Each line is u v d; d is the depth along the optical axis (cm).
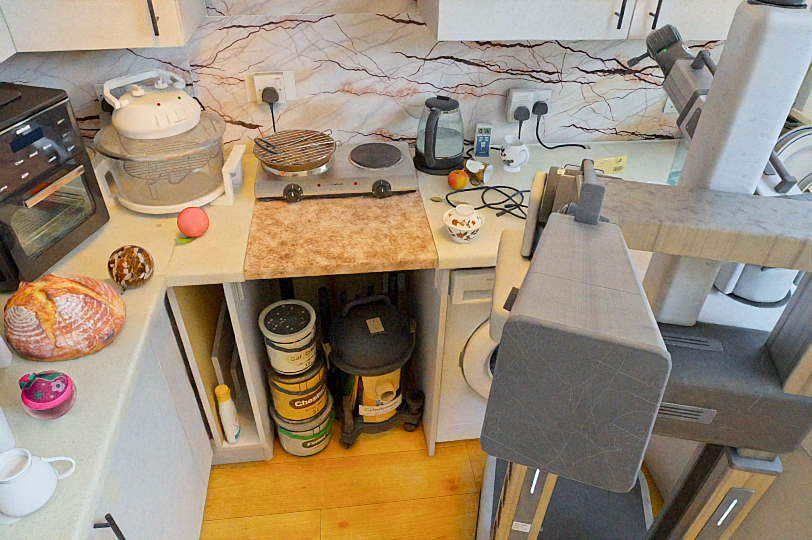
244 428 186.0
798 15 63.4
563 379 24.0
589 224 51.8
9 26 120.7
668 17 138.7
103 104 162.5
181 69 162.5
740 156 73.5
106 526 94.8
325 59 166.3
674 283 87.4
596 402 23.8
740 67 68.1
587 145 194.6
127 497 110.0
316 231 148.1
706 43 178.1
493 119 185.2
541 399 24.5
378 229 149.5
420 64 170.9
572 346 23.5
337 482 189.4
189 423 156.2
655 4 136.3
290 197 155.0
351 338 176.6
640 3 135.8
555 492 159.6
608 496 158.8
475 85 177.2
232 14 155.3
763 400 83.4
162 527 128.4
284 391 174.2
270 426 196.7
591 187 51.4
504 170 177.6
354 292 223.1
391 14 160.9
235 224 149.6
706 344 88.2
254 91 169.5
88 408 100.4
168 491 134.5
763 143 71.8
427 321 180.8
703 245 70.0
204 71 163.8
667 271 87.2
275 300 220.4
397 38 165.3
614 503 157.0
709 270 84.7
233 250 140.2
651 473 193.4
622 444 23.8
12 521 82.7
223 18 155.6
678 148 194.2
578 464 24.7
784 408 83.6
